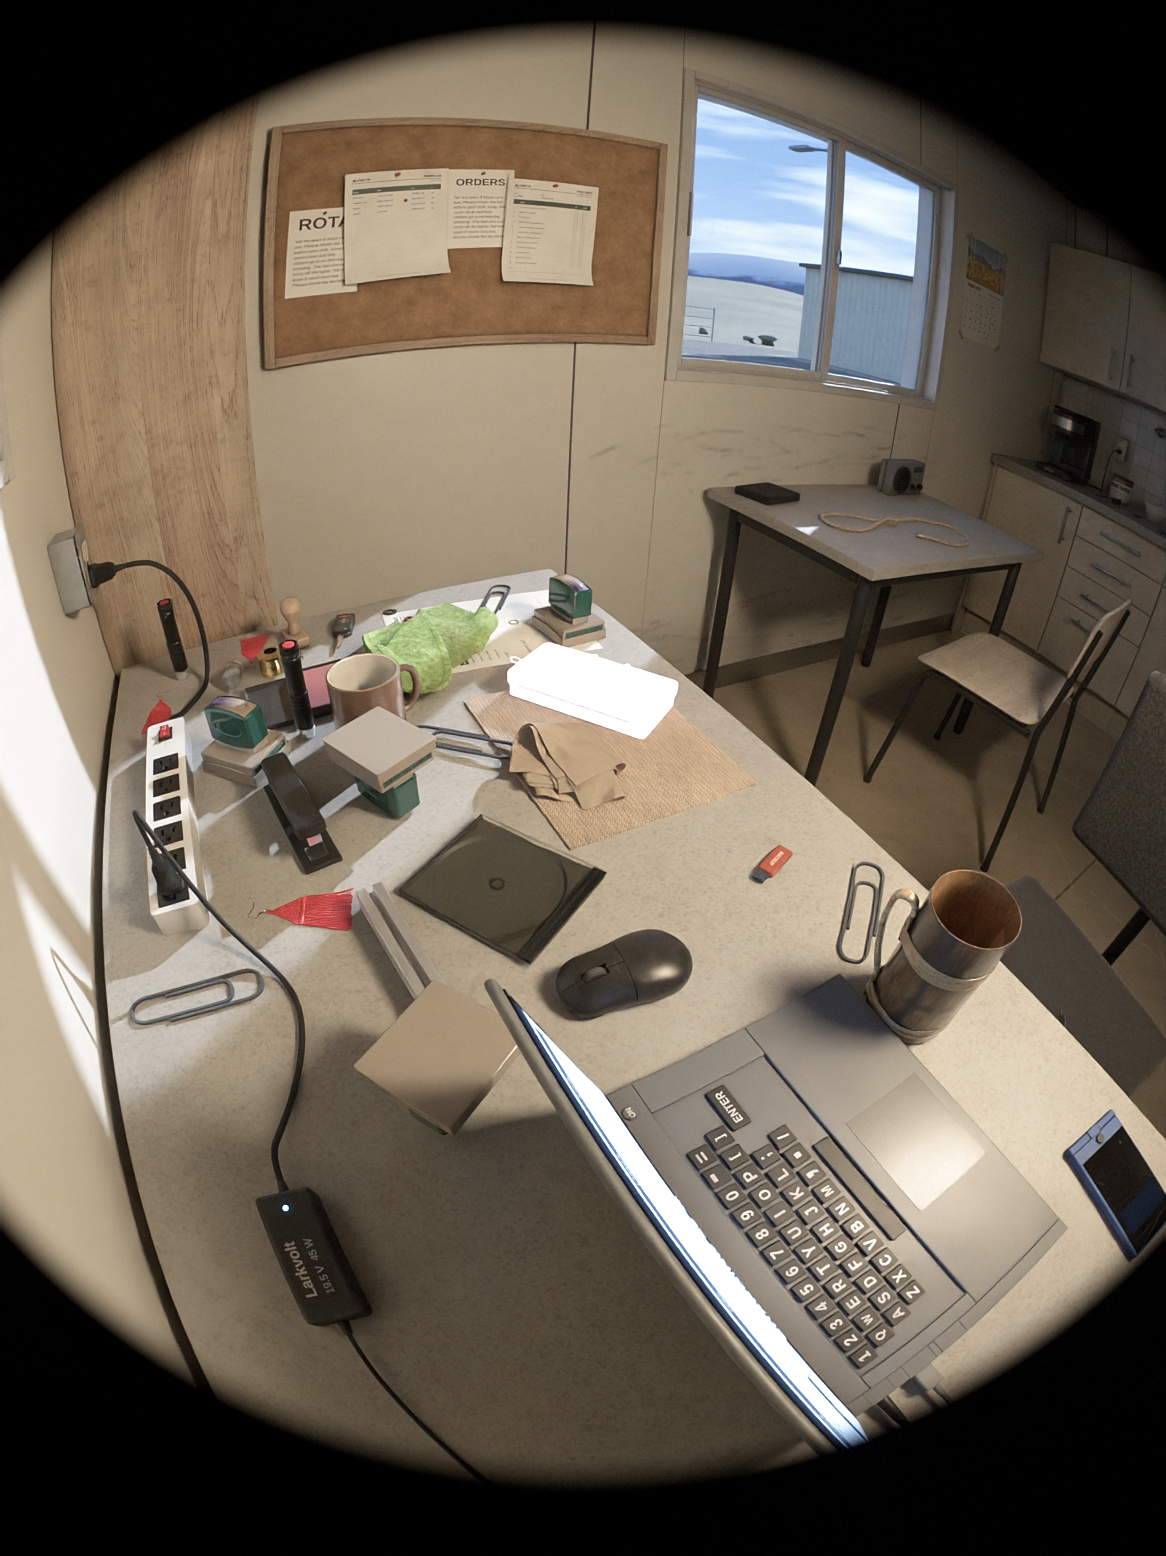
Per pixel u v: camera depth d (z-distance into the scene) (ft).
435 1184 1.292
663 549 6.112
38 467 1.895
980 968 1.371
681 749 2.606
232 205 1.902
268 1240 1.099
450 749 2.532
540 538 5.464
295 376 3.728
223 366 2.444
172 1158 1.211
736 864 2.155
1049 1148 1.276
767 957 1.864
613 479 5.425
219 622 3.230
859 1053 1.540
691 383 5.150
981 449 7.375
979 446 7.322
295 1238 1.055
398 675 2.394
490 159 3.166
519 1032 0.855
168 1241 1.021
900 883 2.096
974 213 4.875
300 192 2.796
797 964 1.844
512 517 5.226
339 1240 1.138
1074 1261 0.967
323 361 3.756
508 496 5.095
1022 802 6.216
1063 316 6.038
